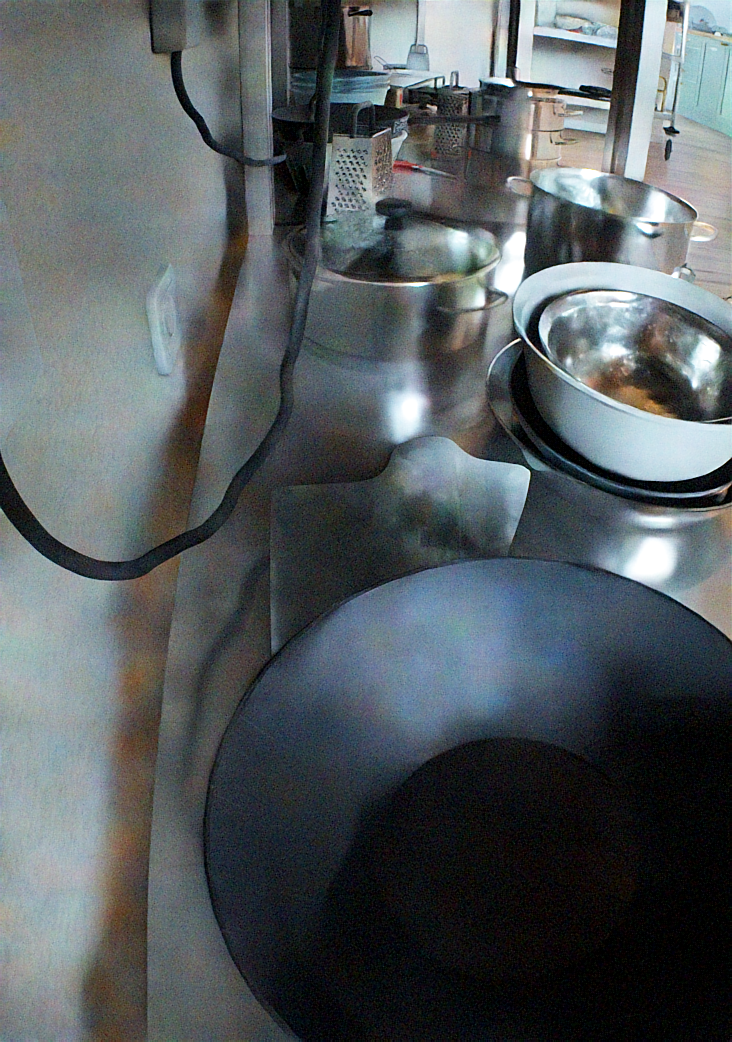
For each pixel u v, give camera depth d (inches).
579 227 29.14
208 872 9.03
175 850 12.21
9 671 10.01
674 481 20.93
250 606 17.36
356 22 55.92
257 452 18.57
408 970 9.96
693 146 129.29
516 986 9.88
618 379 23.58
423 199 44.51
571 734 14.12
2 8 7.67
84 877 11.46
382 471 21.59
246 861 9.93
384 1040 7.88
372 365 26.48
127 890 13.86
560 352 22.56
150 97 18.64
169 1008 9.46
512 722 14.43
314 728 12.69
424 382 25.62
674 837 11.69
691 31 161.63
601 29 99.88
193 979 10.03
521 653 14.54
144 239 19.77
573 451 21.91
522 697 14.45
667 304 22.25
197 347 29.81
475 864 12.10
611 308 22.70
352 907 10.85
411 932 10.97
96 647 14.77
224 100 34.93
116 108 15.30
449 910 11.33
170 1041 8.89
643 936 10.14
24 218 10.61
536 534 19.61
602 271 22.77
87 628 14.29
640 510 18.04
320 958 9.27
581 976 9.79
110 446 16.85
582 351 23.33
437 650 14.34
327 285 24.70
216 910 8.55
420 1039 8.11
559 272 22.31
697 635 13.07
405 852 12.32
